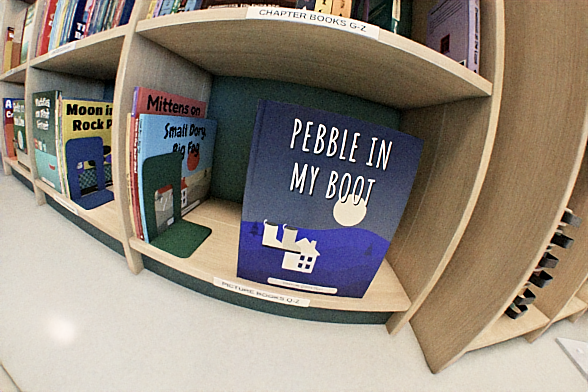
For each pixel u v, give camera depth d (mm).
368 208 231
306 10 176
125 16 193
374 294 280
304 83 452
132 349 162
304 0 172
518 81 144
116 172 239
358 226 238
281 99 485
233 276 279
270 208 243
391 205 227
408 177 216
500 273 150
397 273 335
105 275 261
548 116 105
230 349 224
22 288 127
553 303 149
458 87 189
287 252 257
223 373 181
